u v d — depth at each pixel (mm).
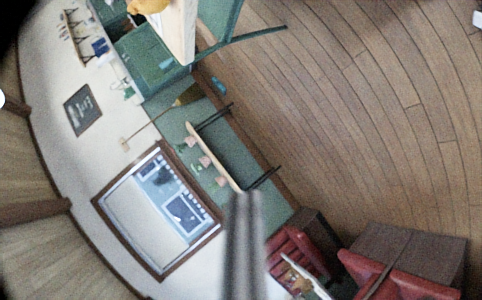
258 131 2234
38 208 1039
